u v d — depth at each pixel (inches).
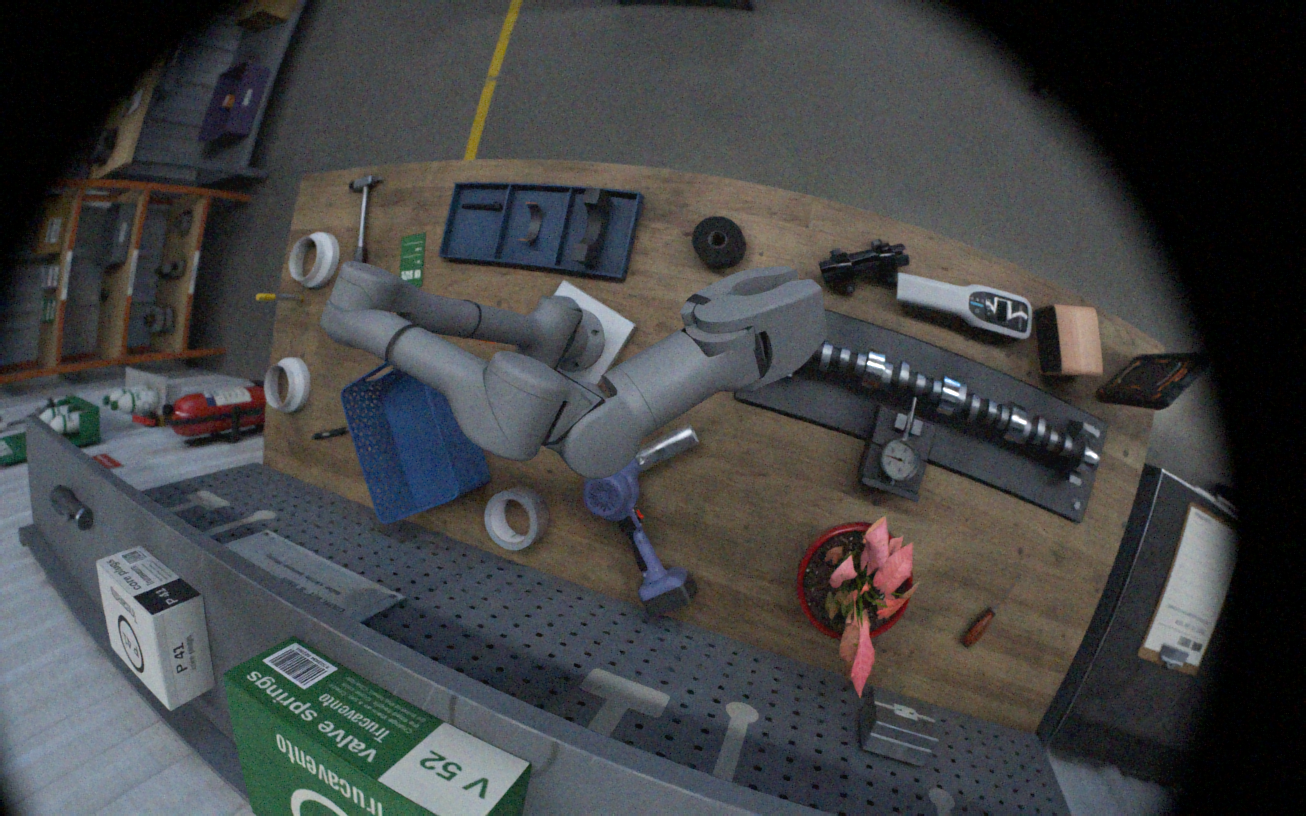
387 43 69.51
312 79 76.56
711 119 58.25
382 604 31.54
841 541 28.95
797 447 33.16
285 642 14.50
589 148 64.89
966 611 31.22
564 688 28.29
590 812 12.48
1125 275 42.11
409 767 11.57
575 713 26.54
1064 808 22.28
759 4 49.71
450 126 70.52
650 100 60.02
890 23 44.03
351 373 44.03
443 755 12.21
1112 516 25.56
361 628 14.56
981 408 25.26
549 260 35.55
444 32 65.79
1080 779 27.98
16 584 23.58
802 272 30.24
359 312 17.73
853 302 29.59
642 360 18.41
